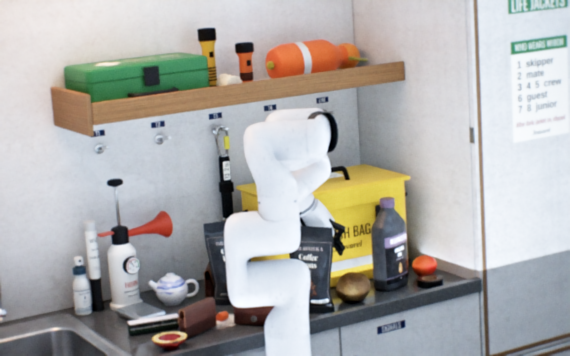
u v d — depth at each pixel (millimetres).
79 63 3163
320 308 3062
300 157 2610
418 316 3147
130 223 3296
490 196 3207
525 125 3231
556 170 3307
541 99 3245
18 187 3129
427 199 3374
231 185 3376
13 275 3156
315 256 3045
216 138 3349
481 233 3210
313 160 2856
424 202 3388
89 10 3156
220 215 3427
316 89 3238
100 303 3205
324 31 3508
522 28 3181
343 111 3578
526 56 3200
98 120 2951
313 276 3046
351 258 3282
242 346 2887
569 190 3340
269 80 3165
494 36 3140
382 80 3337
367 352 3083
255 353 2922
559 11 3234
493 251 3239
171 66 3098
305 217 3075
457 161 3231
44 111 3135
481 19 3112
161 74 3269
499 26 3143
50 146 3156
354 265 3288
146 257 3333
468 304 3222
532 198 3279
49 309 3217
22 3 3068
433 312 3169
